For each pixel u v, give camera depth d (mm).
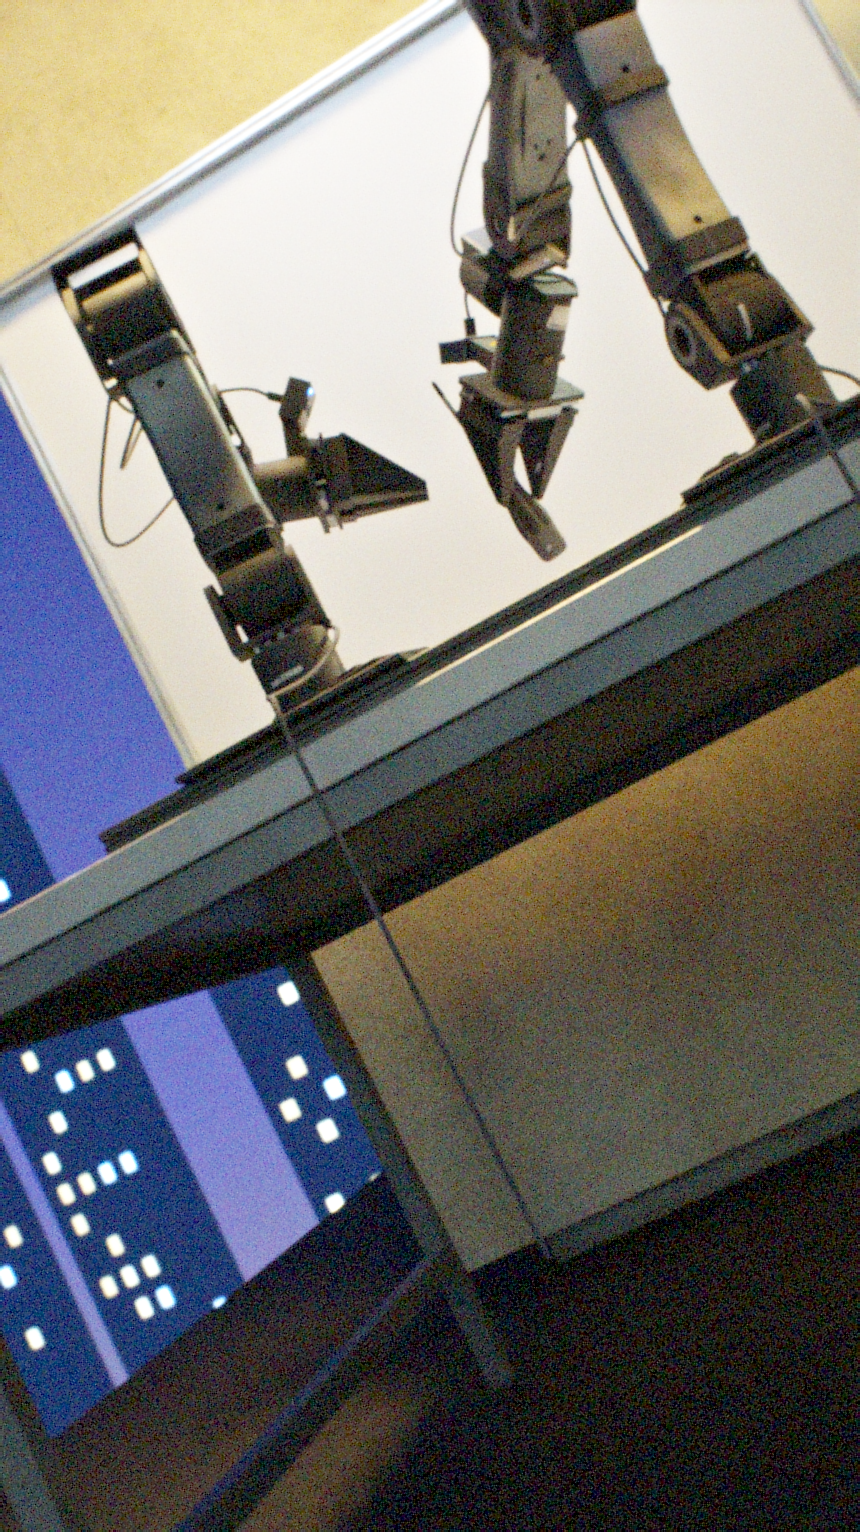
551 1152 2786
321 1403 1672
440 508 2259
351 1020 2872
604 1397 1979
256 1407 3022
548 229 1429
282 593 1260
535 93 1306
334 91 2303
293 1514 2161
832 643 2003
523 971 2802
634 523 2193
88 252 1393
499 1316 2742
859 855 2673
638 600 1110
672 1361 1985
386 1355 2894
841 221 2132
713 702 1986
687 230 1180
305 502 1578
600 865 2773
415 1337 2924
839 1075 2675
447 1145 2828
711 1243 2495
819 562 1091
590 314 2211
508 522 2235
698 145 2178
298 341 2312
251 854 1187
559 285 1478
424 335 2267
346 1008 2875
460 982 2828
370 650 2281
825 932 2684
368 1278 3918
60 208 3027
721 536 1097
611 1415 1894
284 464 1580
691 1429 1709
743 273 1185
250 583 1259
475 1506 1815
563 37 1189
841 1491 1370
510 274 1466
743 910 2715
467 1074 2822
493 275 1485
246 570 1263
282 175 2320
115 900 1202
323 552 2299
